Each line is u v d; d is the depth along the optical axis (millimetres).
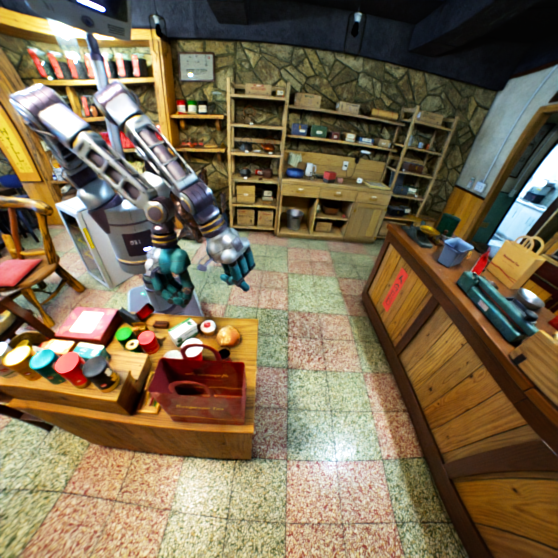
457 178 3041
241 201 2974
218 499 942
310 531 860
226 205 3337
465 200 2913
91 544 771
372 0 1660
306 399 1417
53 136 495
